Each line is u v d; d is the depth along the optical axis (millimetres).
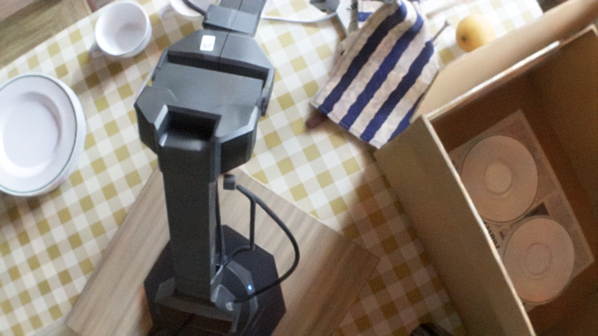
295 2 787
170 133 384
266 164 766
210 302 550
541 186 746
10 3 1586
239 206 742
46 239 760
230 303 572
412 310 746
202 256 483
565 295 737
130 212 743
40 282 755
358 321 746
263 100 409
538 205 744
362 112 760
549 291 708
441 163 402
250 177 745
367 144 767
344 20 771
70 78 781
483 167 731
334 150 767
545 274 717
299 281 733
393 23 726
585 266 735
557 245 717
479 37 715
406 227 757
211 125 382
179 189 411
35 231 761
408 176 629
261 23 784
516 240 716
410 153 568
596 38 547
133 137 772
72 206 764
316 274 733
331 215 759
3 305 752
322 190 762
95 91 779
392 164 680
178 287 535
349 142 768
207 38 432
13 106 745
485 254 408
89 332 728
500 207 722
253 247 513
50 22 1113
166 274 726
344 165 765
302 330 727
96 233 760
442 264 684
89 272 756
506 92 765
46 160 738
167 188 413
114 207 763
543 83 725
